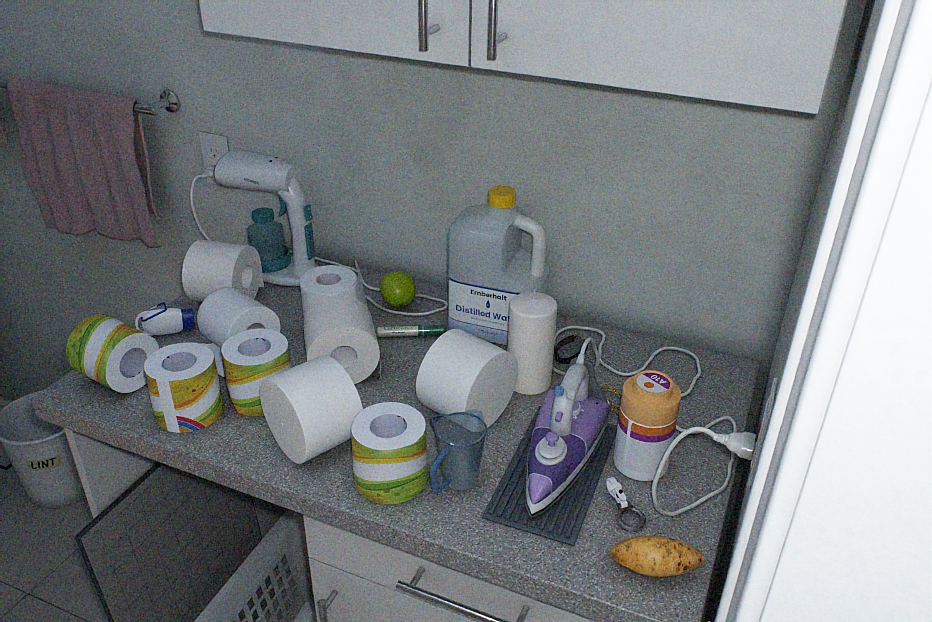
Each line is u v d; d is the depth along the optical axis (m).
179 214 1.857
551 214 1.468
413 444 1.086
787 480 0.350
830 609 0.369
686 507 1.118
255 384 1.247
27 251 2.160
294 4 1.117
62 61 1.772
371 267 1.702
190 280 1.495
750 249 1.349
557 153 1.405
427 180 1.540
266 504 2.035
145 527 1.590
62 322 2.254
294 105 1.580
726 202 1.326
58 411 1.291
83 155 1.761
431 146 1.500
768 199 1.296
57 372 2.389
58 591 2.090
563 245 1.489
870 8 0.901
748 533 0.435
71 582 2.115
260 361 1.238
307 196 1.678
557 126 1.381
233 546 1.872
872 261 0.290
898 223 0.276
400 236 1.631
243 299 1.377
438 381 1.208
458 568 1.074
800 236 1.304
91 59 1.735
